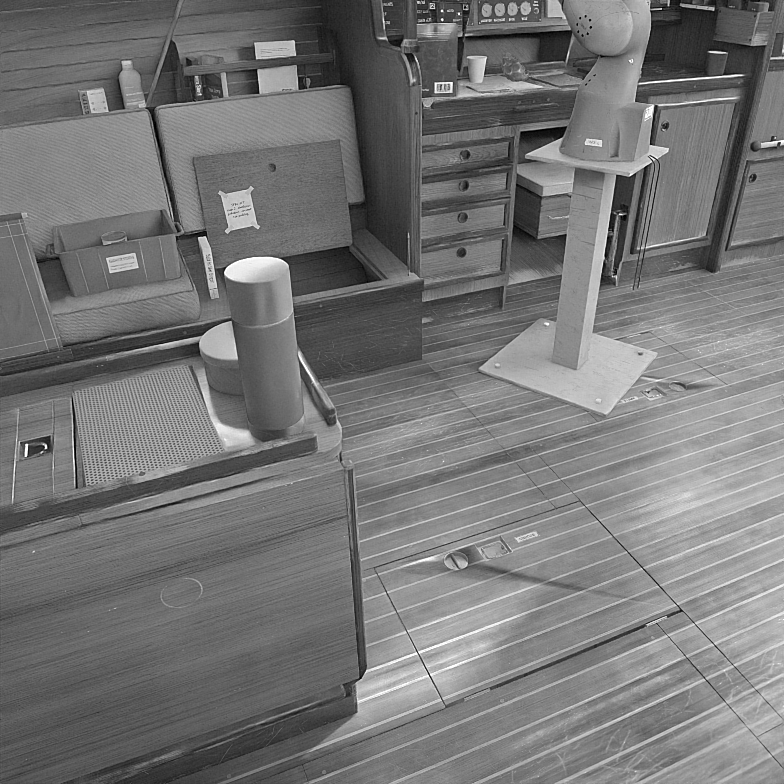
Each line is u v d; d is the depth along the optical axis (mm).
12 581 882
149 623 1010
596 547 1801
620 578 1712
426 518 1902
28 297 1924
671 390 2401
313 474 990
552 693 1456
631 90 1979
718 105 2776
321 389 1071
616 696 1446
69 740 1072
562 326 2445
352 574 1124
